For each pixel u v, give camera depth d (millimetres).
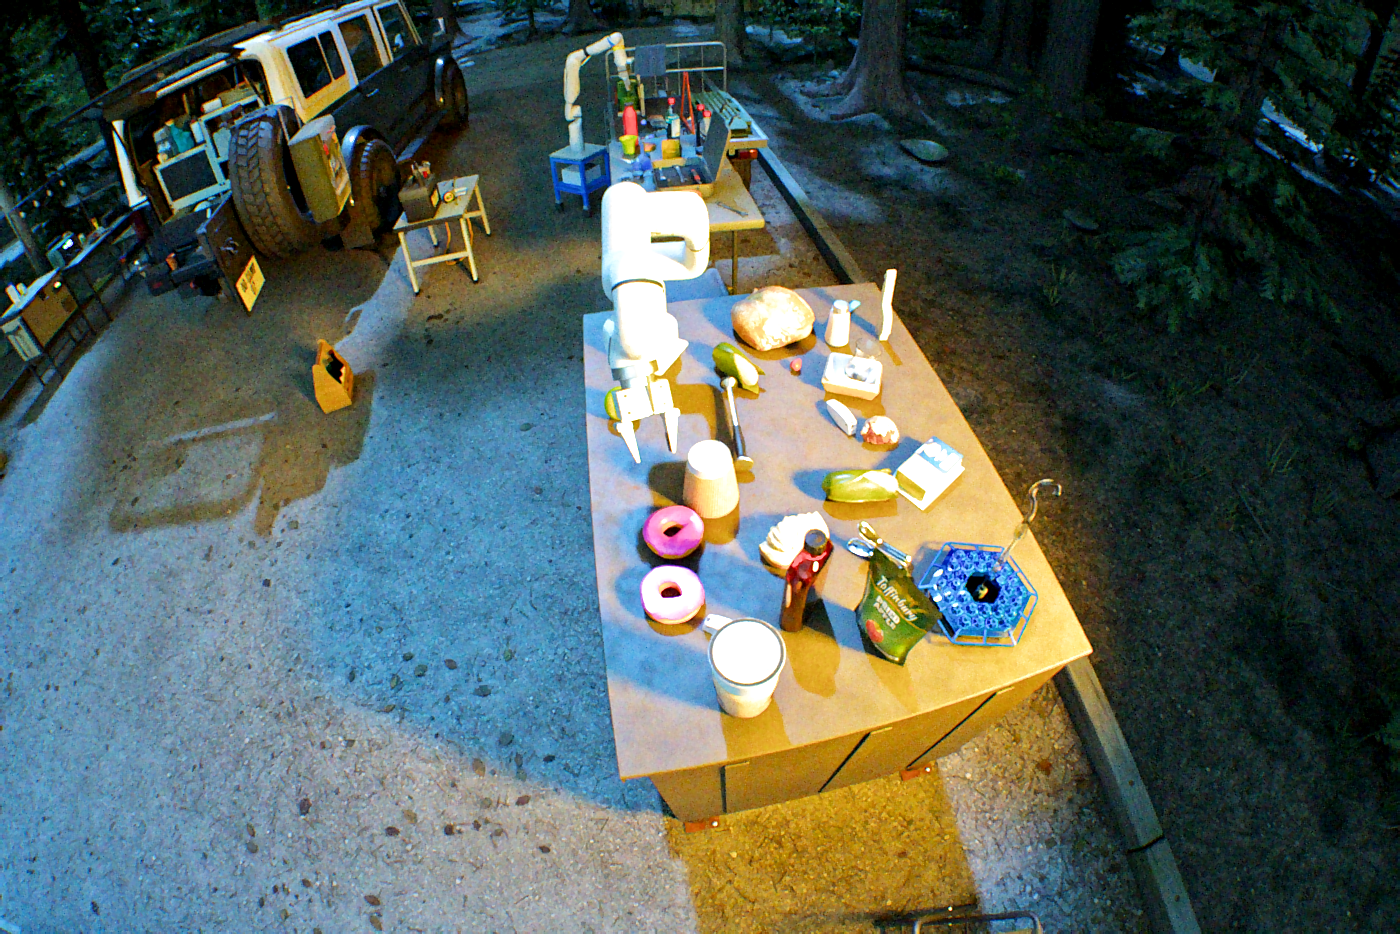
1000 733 1628
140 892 969
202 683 1580
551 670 1789
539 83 7210
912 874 1347
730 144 3349
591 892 1314
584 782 1543
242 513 2148
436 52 4988
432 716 1640
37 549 1844
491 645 1836
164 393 2751
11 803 950
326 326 3134
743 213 2306
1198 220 2518
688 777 863
